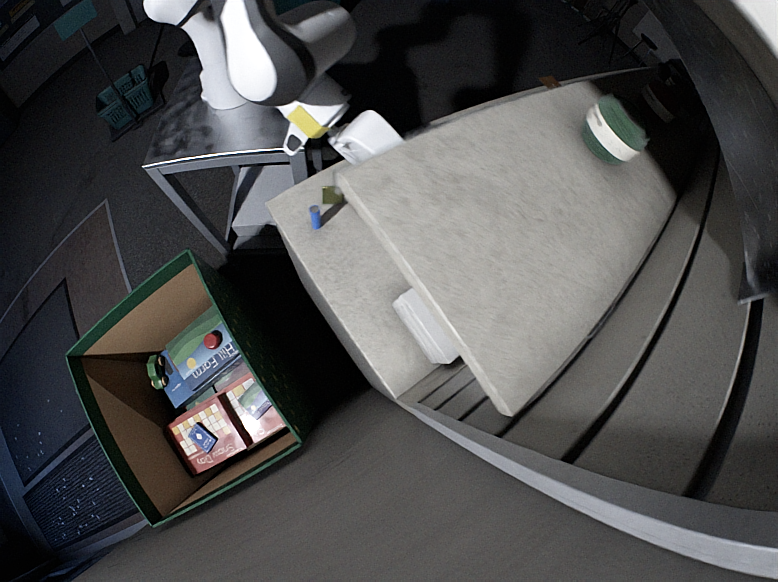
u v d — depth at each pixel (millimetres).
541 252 232
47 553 609
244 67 229
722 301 103
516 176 246
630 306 206
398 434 399
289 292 1406
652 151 312
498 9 2423
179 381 938
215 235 1017
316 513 282
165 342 1038
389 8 2093
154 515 544
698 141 389
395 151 233
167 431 909
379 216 218
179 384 935
